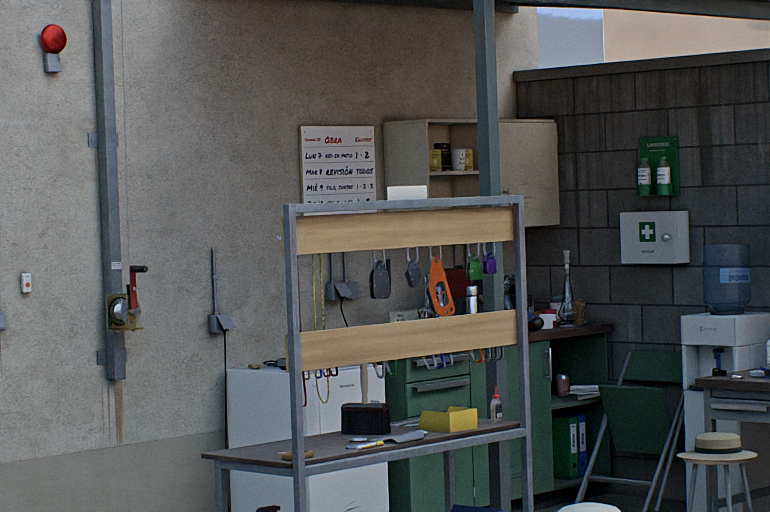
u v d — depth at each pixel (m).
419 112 9.576
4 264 7.769
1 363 7.757
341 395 8.335
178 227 8.437
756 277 9.107
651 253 9.392
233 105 8.673
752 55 9.031
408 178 9.270
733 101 9.150
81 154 8.052
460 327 6.785
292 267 6.150
